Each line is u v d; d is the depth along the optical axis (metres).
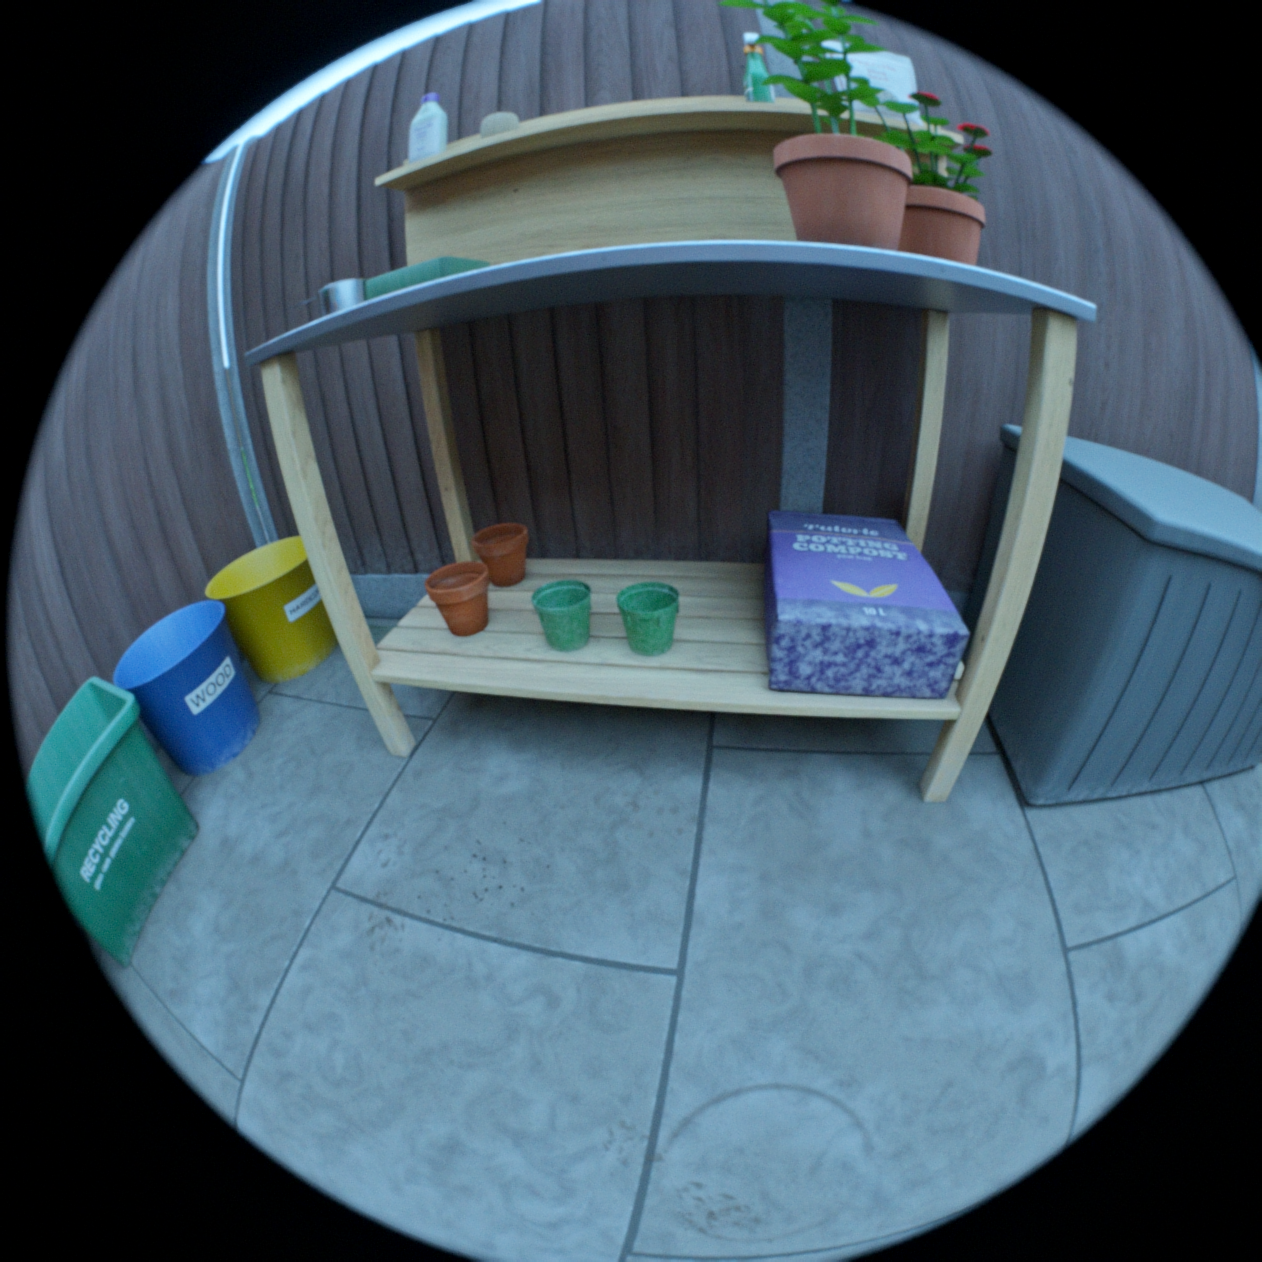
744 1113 0.427
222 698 0.895
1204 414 0.696
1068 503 0.659
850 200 0.397
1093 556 0.597
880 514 1.083
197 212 0.594
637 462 1.104
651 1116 0.431
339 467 1.212
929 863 0.711
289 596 1.118
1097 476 0.561
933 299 0.594
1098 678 0.587
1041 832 0.715
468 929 0.662
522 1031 0.530
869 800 0.837
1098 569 0.584
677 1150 0.387
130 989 0.326
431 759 0.969
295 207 0.772
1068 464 0.635
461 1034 0.516
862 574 0.788
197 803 0.809
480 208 0.778
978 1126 0.325
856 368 0.919
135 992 0.332
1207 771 0.639
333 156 0.694
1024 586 0.571
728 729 1.019
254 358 0.523
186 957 0.490
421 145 0.623
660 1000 0.573
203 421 1.017
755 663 0.831
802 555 0.848
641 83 0.616
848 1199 0.284
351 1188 0.228
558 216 0.784
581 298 0.791
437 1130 0.382
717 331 0.925
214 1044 0.363
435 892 0.714
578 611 0.841
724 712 1.062
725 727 1.024
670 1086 0.467
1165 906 0.490
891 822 0.791
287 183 0.720
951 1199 0.214
